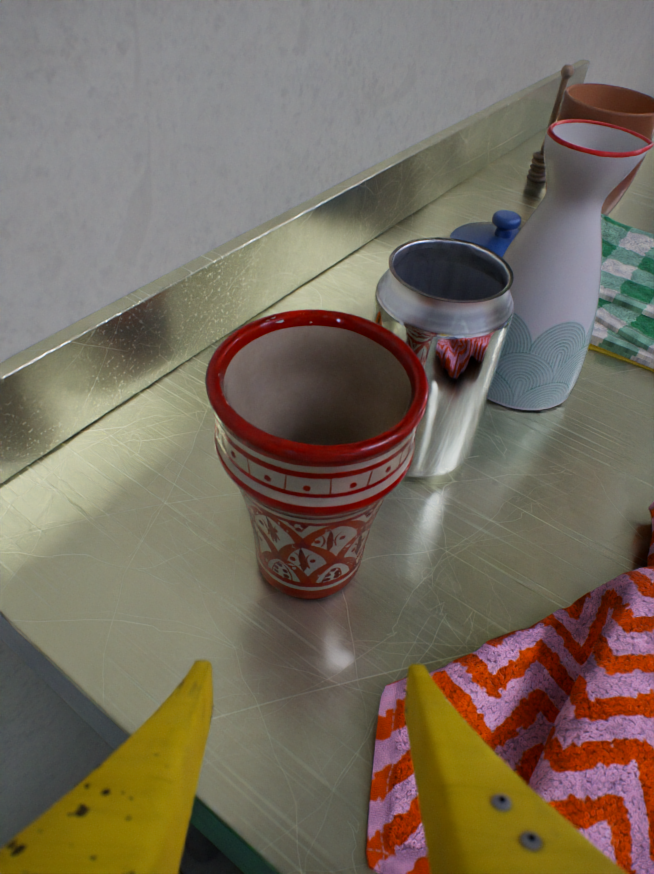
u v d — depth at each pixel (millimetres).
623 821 203
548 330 351
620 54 929
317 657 269
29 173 273
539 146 722
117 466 339
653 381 419
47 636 268
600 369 425
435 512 329
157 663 263
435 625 283
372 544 313
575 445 371
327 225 467
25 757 483
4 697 427
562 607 293
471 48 546
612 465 361
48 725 489
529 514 332
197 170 353
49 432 336
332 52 399
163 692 254
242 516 320
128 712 248
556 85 730
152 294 353
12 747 462
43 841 92
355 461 201
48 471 334
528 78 682
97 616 276
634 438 378
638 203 625
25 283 296
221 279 396
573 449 369
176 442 354
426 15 466
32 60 251
